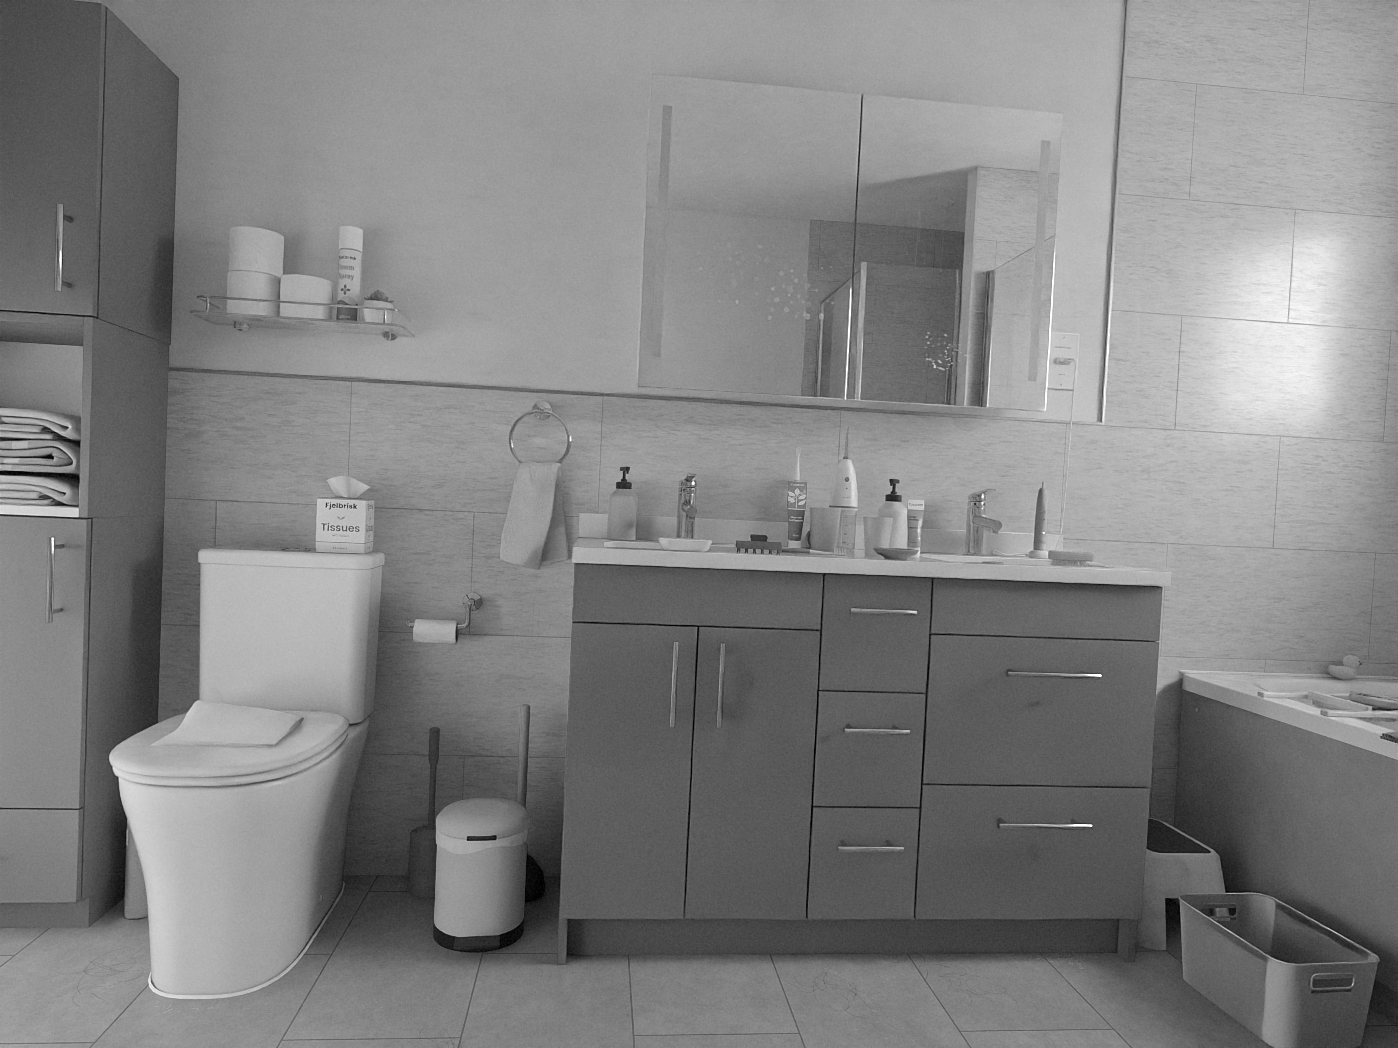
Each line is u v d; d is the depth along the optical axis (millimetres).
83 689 1874
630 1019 1694
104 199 1869
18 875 1870
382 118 2215
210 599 2030
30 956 1814
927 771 1926
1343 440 2493
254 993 1721
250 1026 1616
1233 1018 1797
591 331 2284
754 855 1894
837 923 1977
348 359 2226
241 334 2199
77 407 2148
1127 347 2420
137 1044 1550
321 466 2221
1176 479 2447
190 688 2208
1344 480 2497
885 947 1990
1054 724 1951
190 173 2175
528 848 2304
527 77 2247
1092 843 1969
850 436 2352
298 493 2218
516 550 2203
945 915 1941
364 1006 1695
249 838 1666
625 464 2296
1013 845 1951
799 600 1885
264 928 1735
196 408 2187
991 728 1937
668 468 2307
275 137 2192
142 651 2110
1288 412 2473
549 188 2261
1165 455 2442
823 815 1906
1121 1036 1715
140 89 1991
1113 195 2410
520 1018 1680
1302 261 2462
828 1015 1739
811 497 2347
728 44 2294
